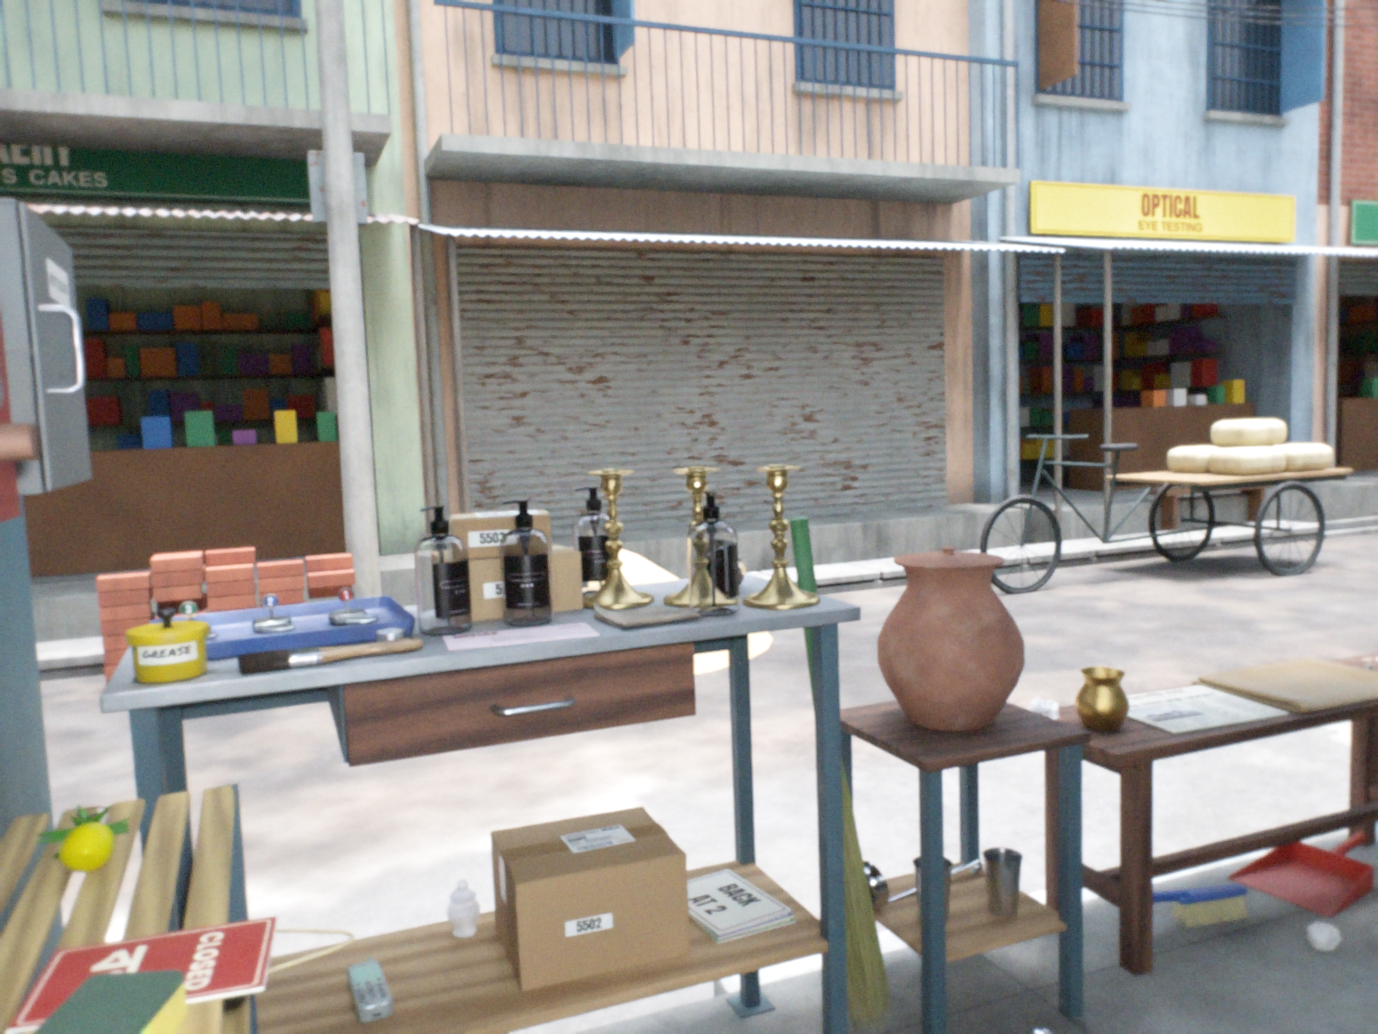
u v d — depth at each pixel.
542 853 1.619
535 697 1.420
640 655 1.472
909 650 1.839
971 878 2.080
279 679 1.284
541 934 1.533
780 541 1.619
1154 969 2.047
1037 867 3.150
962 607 1.833
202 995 0.744
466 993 1.531
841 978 1.650
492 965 1.607
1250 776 3.838
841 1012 1.654
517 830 1.714
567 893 1.542
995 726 1.899
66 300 1.209
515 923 1.537
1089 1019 1.890
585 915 1.553
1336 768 3.881
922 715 1.876
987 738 1.833
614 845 1.640
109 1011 0.673
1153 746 1.977
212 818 1.091
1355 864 2.366
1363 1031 1.825
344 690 1.327
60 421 1.117
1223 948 2.115
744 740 1.915
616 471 1.659
